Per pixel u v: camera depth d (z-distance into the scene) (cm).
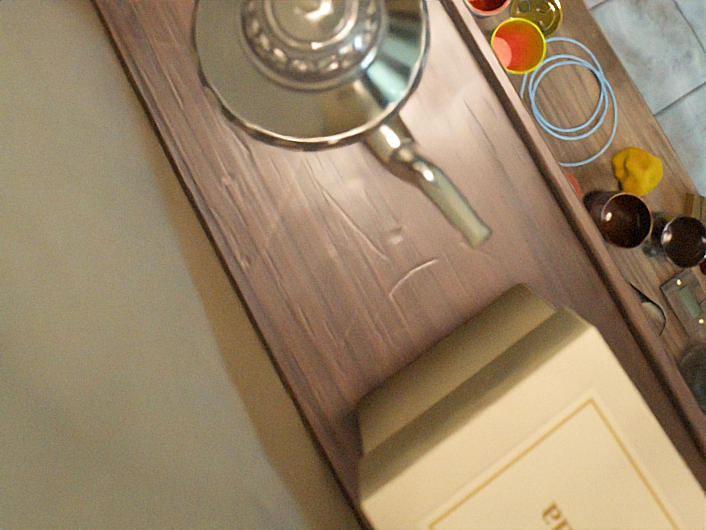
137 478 13.2
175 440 15.8
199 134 29.6
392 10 23.5
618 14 192.3
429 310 29.0
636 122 97.6
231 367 23.1
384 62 23.2
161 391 16.6
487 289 29.5
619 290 28.9
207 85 24.0
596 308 29.8
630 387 21.6
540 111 96.4
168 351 18.4
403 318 28.8
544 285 29.8
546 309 25.7
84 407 12.8
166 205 26.1
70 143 19.6
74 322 14.3
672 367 28.4
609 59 99.2
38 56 20.8
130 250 19.8
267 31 19.8
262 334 28.1
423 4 25.5
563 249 30.2
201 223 29.1
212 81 23.7
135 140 26.6
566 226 30.4
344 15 19.7
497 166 30.7
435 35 31.8
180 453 15.7
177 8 30.8
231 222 29.0
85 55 26.0
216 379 20.9
